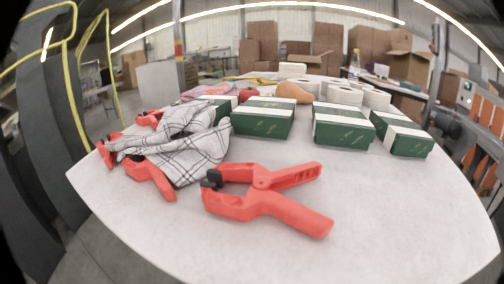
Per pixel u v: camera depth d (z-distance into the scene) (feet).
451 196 0.422
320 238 0.415
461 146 1.567
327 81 1.751
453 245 0.234
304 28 27.553
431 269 0.217
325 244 0.396
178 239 0.405
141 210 0.478
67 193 2.038
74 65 2.492
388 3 18.520
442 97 7.127
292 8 25.826
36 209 1.045
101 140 0.809
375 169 0.666
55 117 2.233
